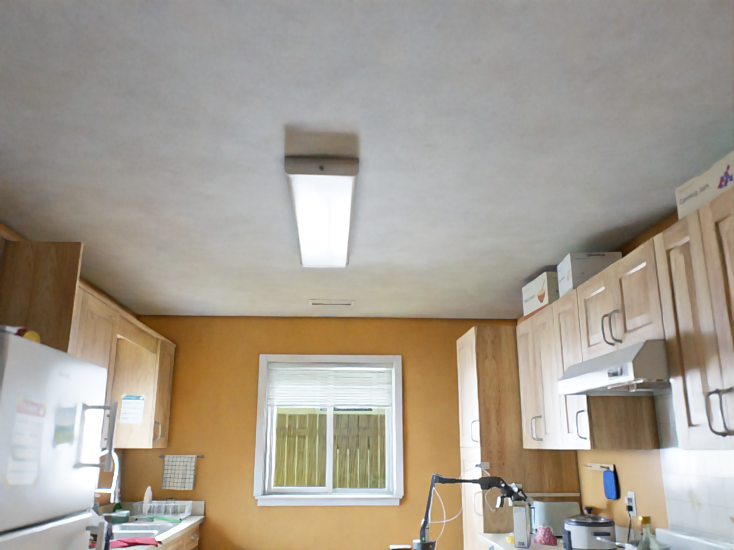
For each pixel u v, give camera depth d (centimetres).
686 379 214.4
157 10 153.5
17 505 165.0
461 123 207.0
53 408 185.6
